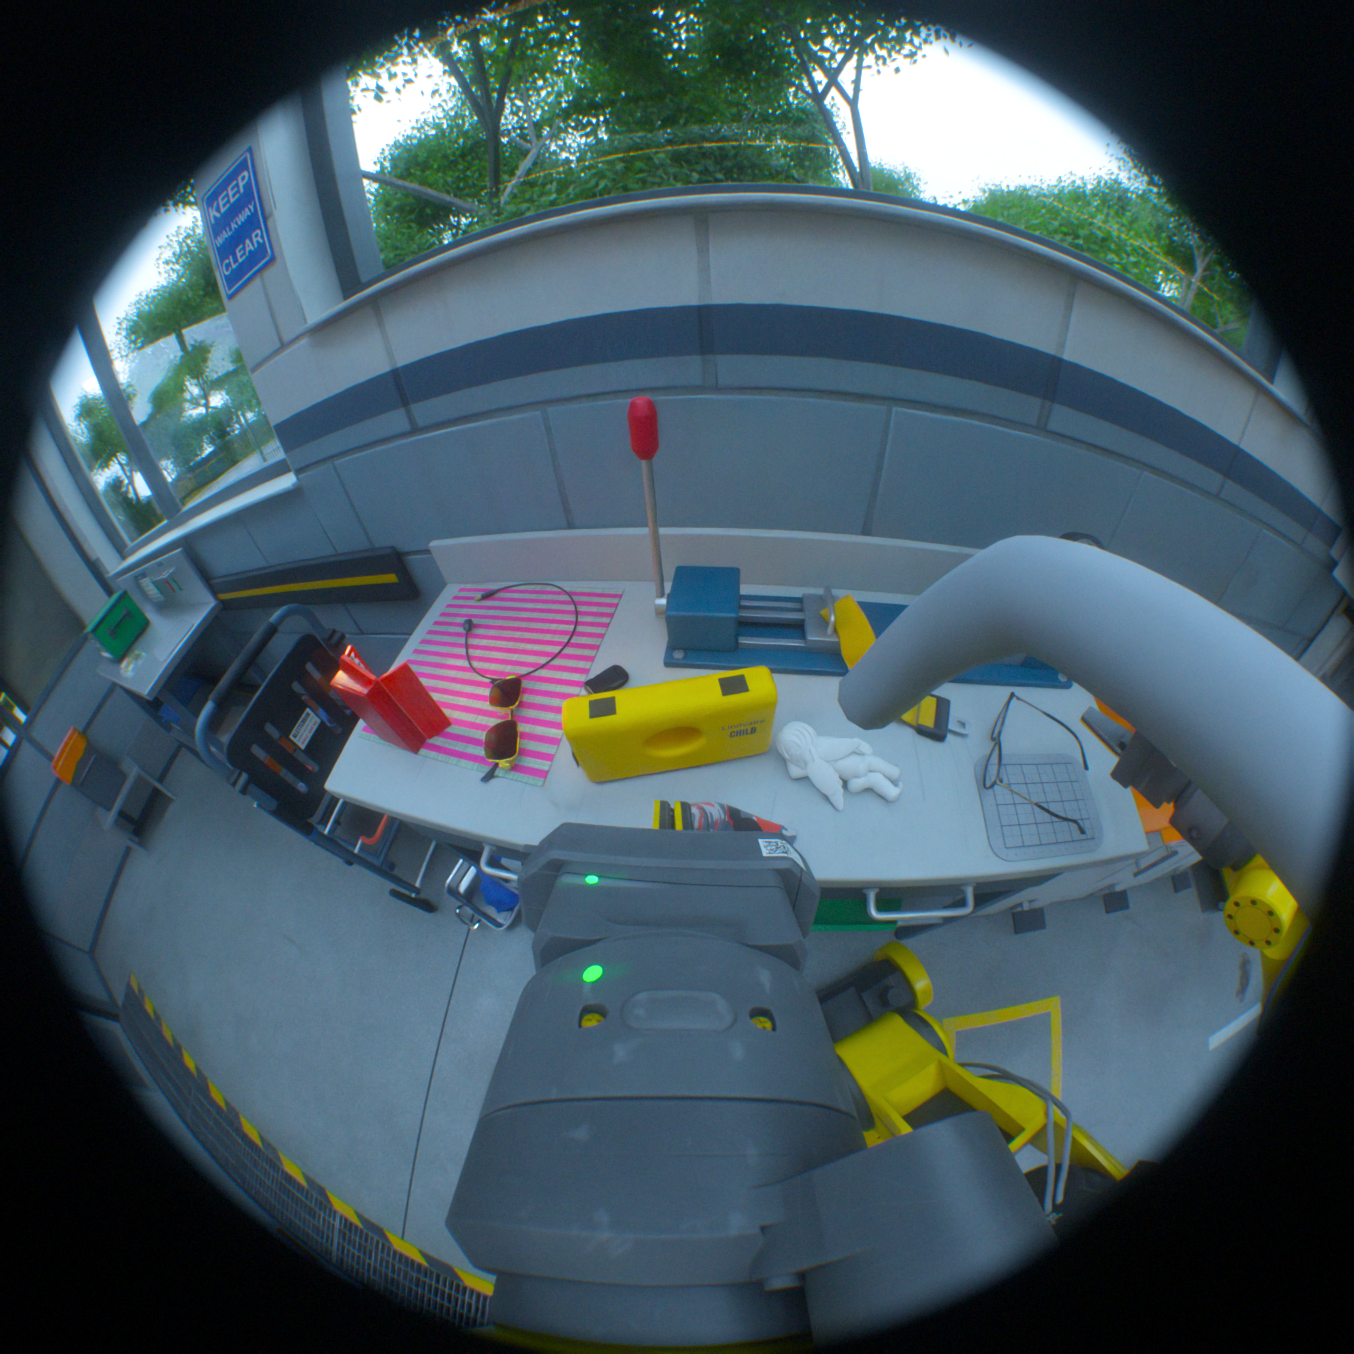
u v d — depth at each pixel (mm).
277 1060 670
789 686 520
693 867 146
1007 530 512
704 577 552
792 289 352
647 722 381
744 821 400
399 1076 738
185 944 853
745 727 407
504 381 471
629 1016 65
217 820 1274
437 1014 883
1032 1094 203
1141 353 252
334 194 273
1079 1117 439
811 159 5757
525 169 3960
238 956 888
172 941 841
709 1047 59
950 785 409
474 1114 694
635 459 547
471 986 949
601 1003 70
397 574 731
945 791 405
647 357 438
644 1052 58
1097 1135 368
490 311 397
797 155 6127
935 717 452
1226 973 463
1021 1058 637
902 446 467
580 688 543
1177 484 348
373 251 397
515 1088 54
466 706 538
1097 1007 645
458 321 404
